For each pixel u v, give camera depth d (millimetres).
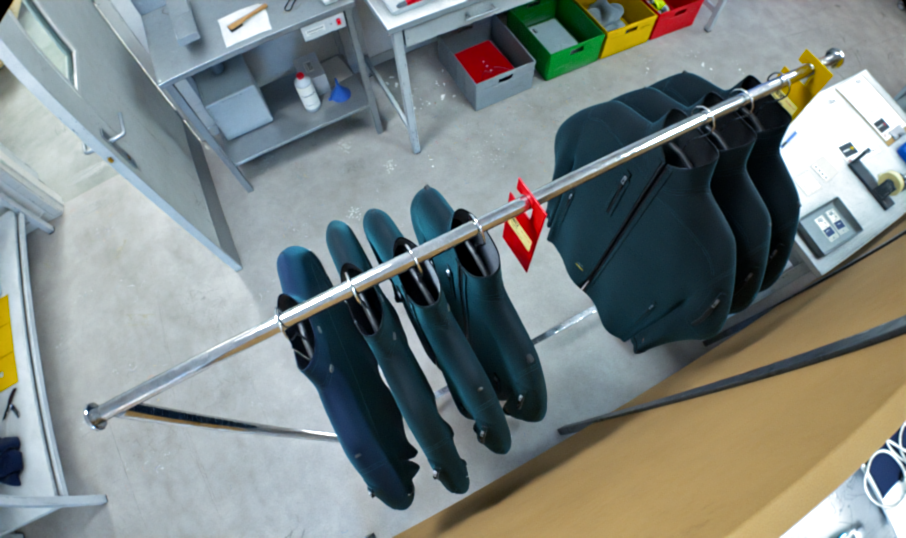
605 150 1020
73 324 2307
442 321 732
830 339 569
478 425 835
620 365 2177
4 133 2853
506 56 2873
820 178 1497
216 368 2211
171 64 1758
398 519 1956
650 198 949
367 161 2627
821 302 956
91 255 2456
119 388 2179
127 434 2097
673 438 598
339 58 2608
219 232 2271
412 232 2456
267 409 2137
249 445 2078
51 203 2473
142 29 1972
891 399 277
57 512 1953
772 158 863
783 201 874
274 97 2515
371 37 2708
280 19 1825
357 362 954
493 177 2570
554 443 2057
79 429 2104
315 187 2572
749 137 810
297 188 2573
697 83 956
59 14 1337
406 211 2503
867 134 1568
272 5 1862
